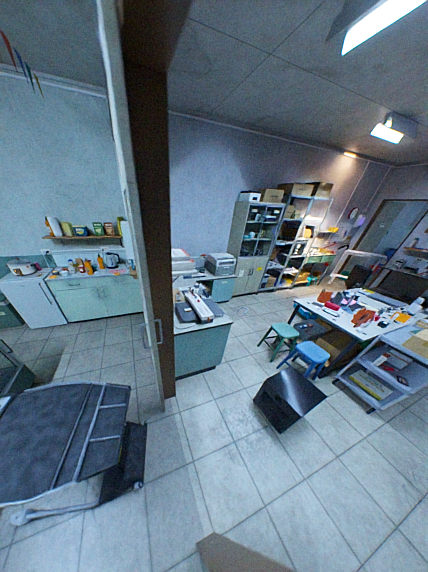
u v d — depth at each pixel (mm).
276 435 1413
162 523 986
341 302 1988
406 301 3495
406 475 1215
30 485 625
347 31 926
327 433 1440
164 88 471
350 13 816
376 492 1134
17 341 2189
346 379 1755
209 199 2617
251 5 904
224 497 1091
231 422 1486
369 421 1537
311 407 1212
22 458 690
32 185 1876
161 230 695
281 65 1279
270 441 1374
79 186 2017
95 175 2009
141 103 473
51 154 1791
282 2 881
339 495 1117
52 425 800
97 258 2319
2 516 971
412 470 1240
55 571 831
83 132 1779
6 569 825
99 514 1002
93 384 994
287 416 1265
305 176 2938
